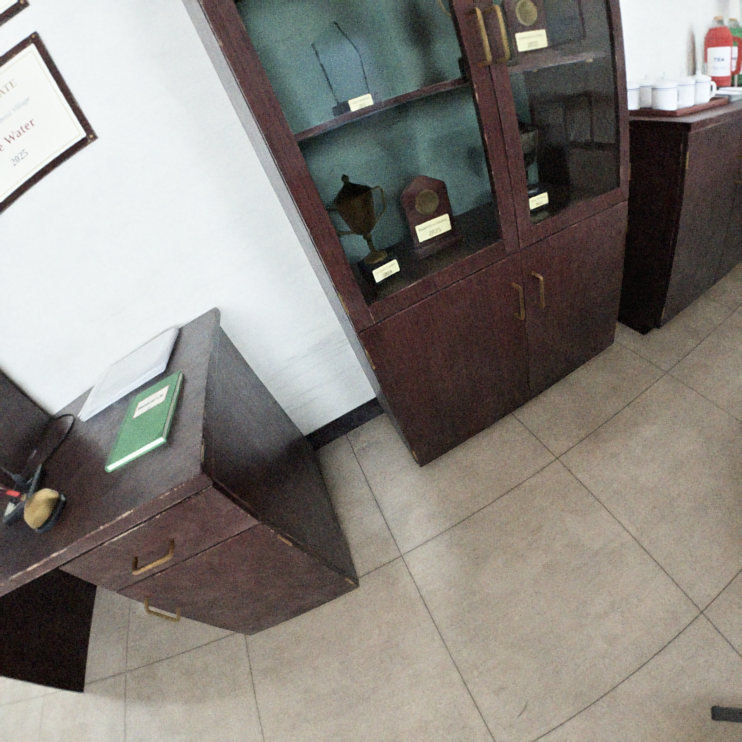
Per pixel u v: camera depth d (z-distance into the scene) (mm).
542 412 1160
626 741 443
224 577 623
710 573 601
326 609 913
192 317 938
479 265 746
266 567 652
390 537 1027
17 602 820
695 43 921
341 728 652
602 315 1037
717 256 1036
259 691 768
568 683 580
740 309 1094
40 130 518
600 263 896
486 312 832
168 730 710
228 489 516
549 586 760
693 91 694
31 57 422
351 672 757
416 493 1113
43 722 747
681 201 781
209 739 679
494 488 1026
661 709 457
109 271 771
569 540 824
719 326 1088
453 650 729
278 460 845
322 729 659
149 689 822
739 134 716
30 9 365
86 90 524
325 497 1092
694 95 745
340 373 1255
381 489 1171
